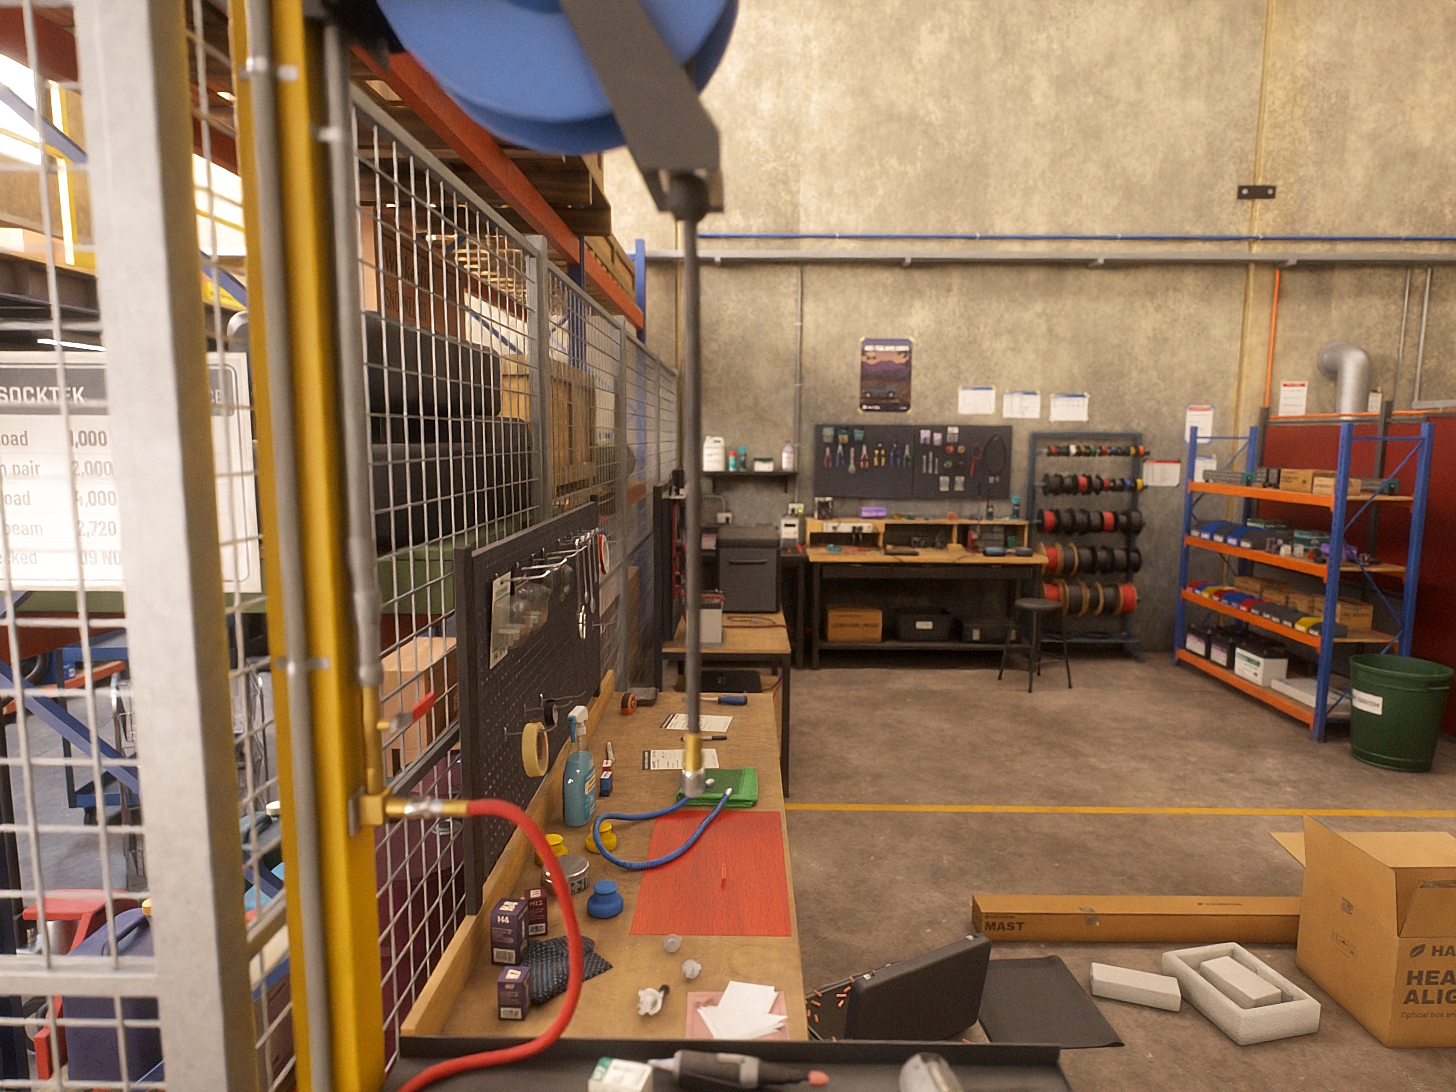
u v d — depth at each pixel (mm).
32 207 6346
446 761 2958
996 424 7262
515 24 865
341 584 980
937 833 4039
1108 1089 2459
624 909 1692
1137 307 7129
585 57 868
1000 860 3785
